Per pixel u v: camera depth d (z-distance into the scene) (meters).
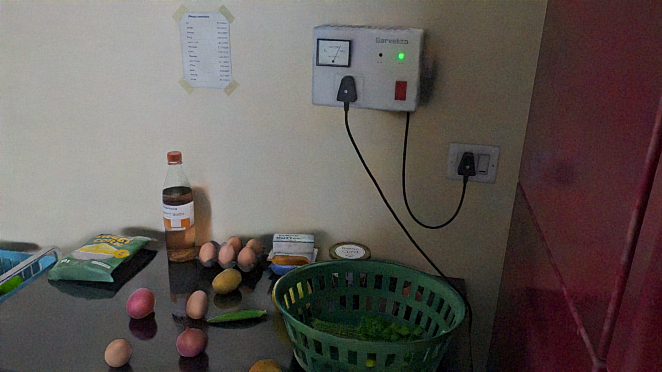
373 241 1.274
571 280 0.656
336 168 1.229
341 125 1.192
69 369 0.913
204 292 1.072
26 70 1.301
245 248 1.233
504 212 1.186
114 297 1.129
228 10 1.152
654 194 0.448
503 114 1.115
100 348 0.969
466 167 1.129
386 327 0.936
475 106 1.120
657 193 0.443
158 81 1.243
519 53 1.068
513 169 1.150
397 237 1.259
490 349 1.219
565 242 0.699
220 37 1.176
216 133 1.259
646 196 0.480
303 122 1.207
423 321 1.012
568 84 0.763
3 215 1.470
